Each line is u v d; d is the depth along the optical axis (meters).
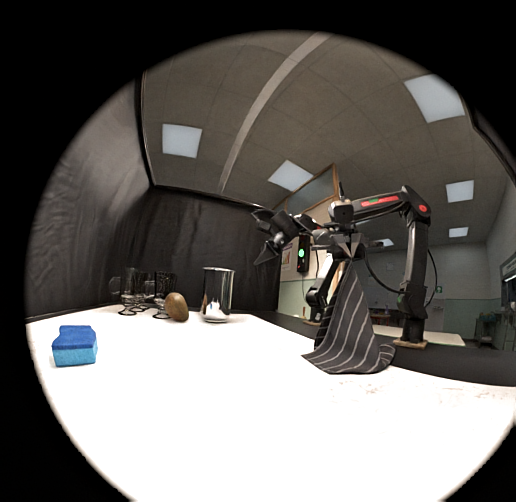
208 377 0.144
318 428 0.085
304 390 0.144
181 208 0.698
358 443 0.063
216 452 0.051
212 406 0.097
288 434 0.078
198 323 0.410
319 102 0.681
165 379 0.113
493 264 1.350
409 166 1.190
